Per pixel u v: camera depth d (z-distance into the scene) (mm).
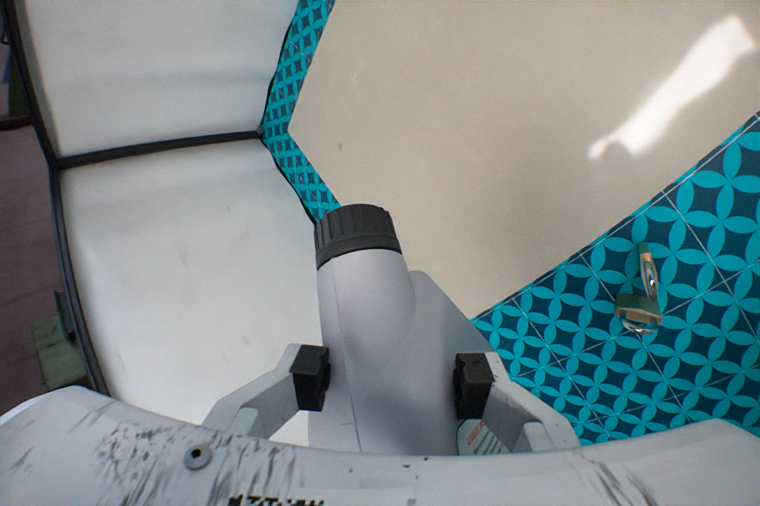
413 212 552
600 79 284
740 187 208
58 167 474
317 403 89
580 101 309
